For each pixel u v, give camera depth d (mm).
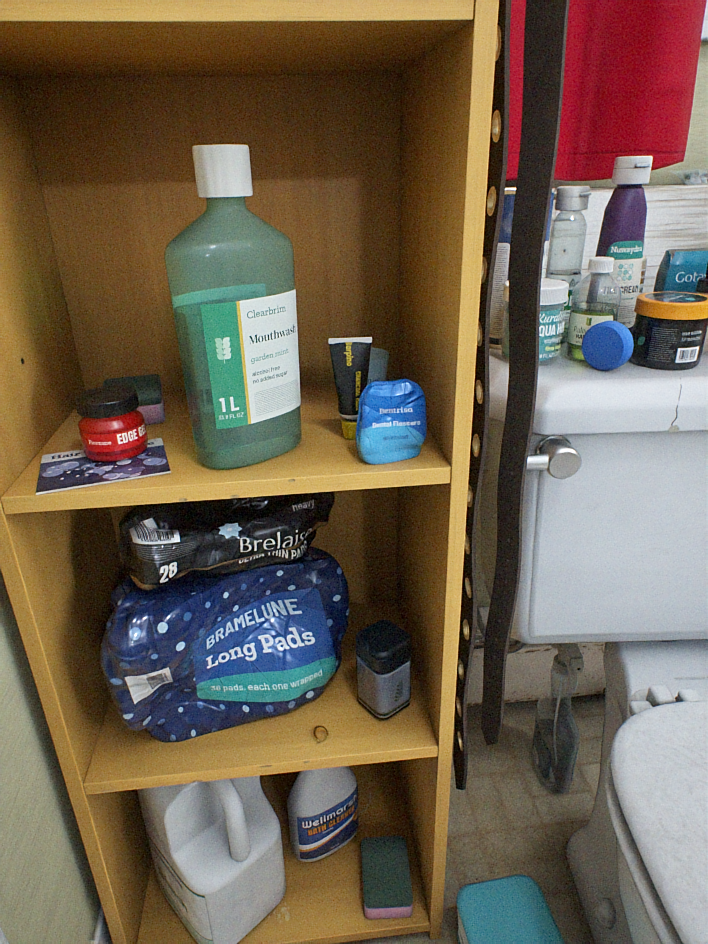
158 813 772
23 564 575
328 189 713
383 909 855
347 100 679
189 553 650
